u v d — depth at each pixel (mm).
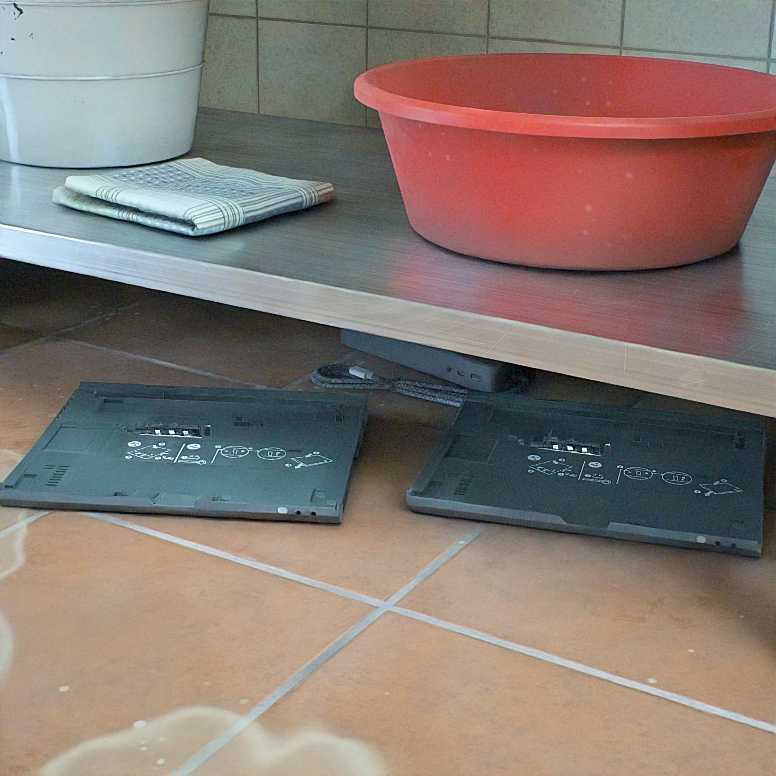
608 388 1354
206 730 808
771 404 824
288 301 990
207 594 959
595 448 1152
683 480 1107
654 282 988
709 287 979
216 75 1686
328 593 963
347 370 1372
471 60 1225
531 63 1243
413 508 1075
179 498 1067
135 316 1544
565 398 1326
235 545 1029
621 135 923
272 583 975
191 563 1001
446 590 970
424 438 1227
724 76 1180
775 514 1093
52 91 1284
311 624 923
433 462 1134
